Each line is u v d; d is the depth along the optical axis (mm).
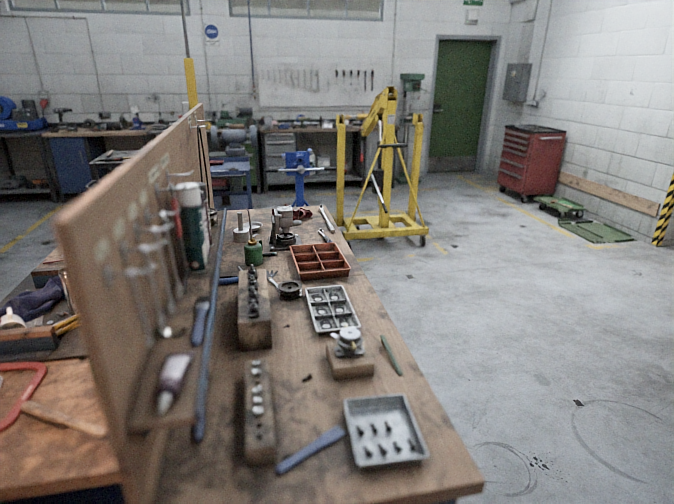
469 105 7127
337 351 1235
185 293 1133
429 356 2718
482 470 1950
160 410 713
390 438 1005
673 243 4457
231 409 1091
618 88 4738
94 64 5745
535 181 5685
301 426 1041
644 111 4446
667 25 4144
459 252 4258
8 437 1041
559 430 2170
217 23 5837
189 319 1017
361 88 6513
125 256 771
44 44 5556
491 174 7370
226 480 903
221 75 6095
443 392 2417
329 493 878
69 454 997
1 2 5305
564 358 2710
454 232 4776
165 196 1170
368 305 1573
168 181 1214
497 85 6925
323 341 1364
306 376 1209
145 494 800
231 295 1634
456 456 964
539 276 3779
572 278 3748
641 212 4562
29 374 1253
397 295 3444
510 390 2437
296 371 1229
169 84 6010
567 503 1805
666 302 3374
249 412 1009
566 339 2901
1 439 1035
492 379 2522
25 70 5623
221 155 4514
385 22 6240
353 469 931
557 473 1939
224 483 897
